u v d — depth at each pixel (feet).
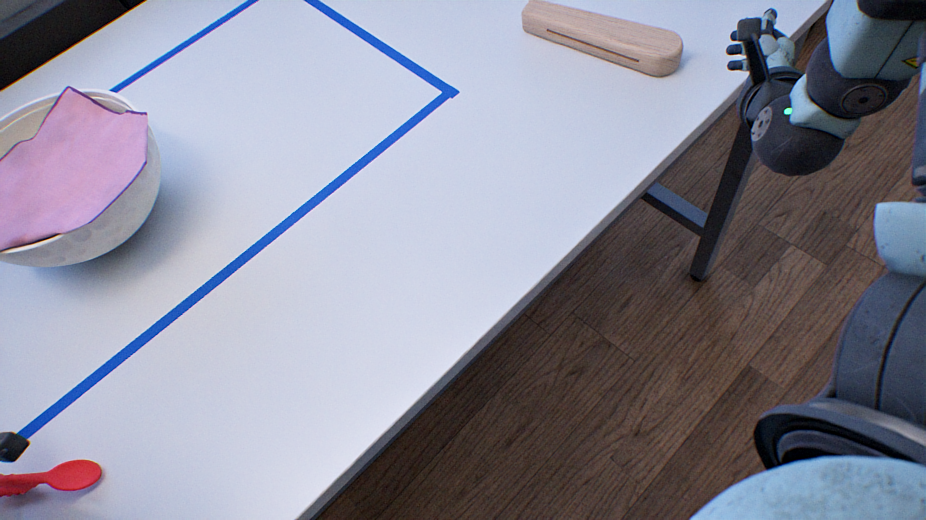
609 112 2.642
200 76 3.086
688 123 2.559
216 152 2.814
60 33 3.680
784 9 2.811
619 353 4.870
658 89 2.671
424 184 2.574
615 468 4.450
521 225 2.414
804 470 0.711
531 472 4.508
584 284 5.206
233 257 2.511
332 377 2.196
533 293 2.316
